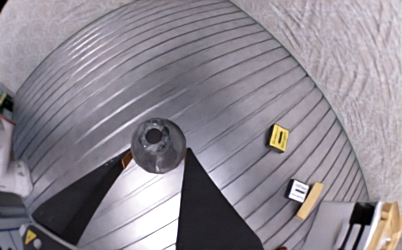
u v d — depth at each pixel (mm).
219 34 517
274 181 396
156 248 304
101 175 97
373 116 332
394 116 239
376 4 114
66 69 394
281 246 343
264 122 439
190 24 515
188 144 392
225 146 404
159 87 423
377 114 312
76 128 351
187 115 412
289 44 523
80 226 55
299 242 353
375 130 340
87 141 349
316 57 452
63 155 331
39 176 275
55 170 301
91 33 454
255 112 457
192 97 428
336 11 263
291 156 423
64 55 408
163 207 340
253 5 525
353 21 233
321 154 442
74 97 374
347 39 295
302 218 338
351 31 264
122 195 330
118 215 313
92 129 367
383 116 288
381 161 337
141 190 344
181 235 57
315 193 366
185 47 476
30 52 271
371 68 267
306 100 491
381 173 343
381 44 186
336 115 500
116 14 501
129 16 501
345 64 357
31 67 331
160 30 489
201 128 408
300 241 355
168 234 321
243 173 392
